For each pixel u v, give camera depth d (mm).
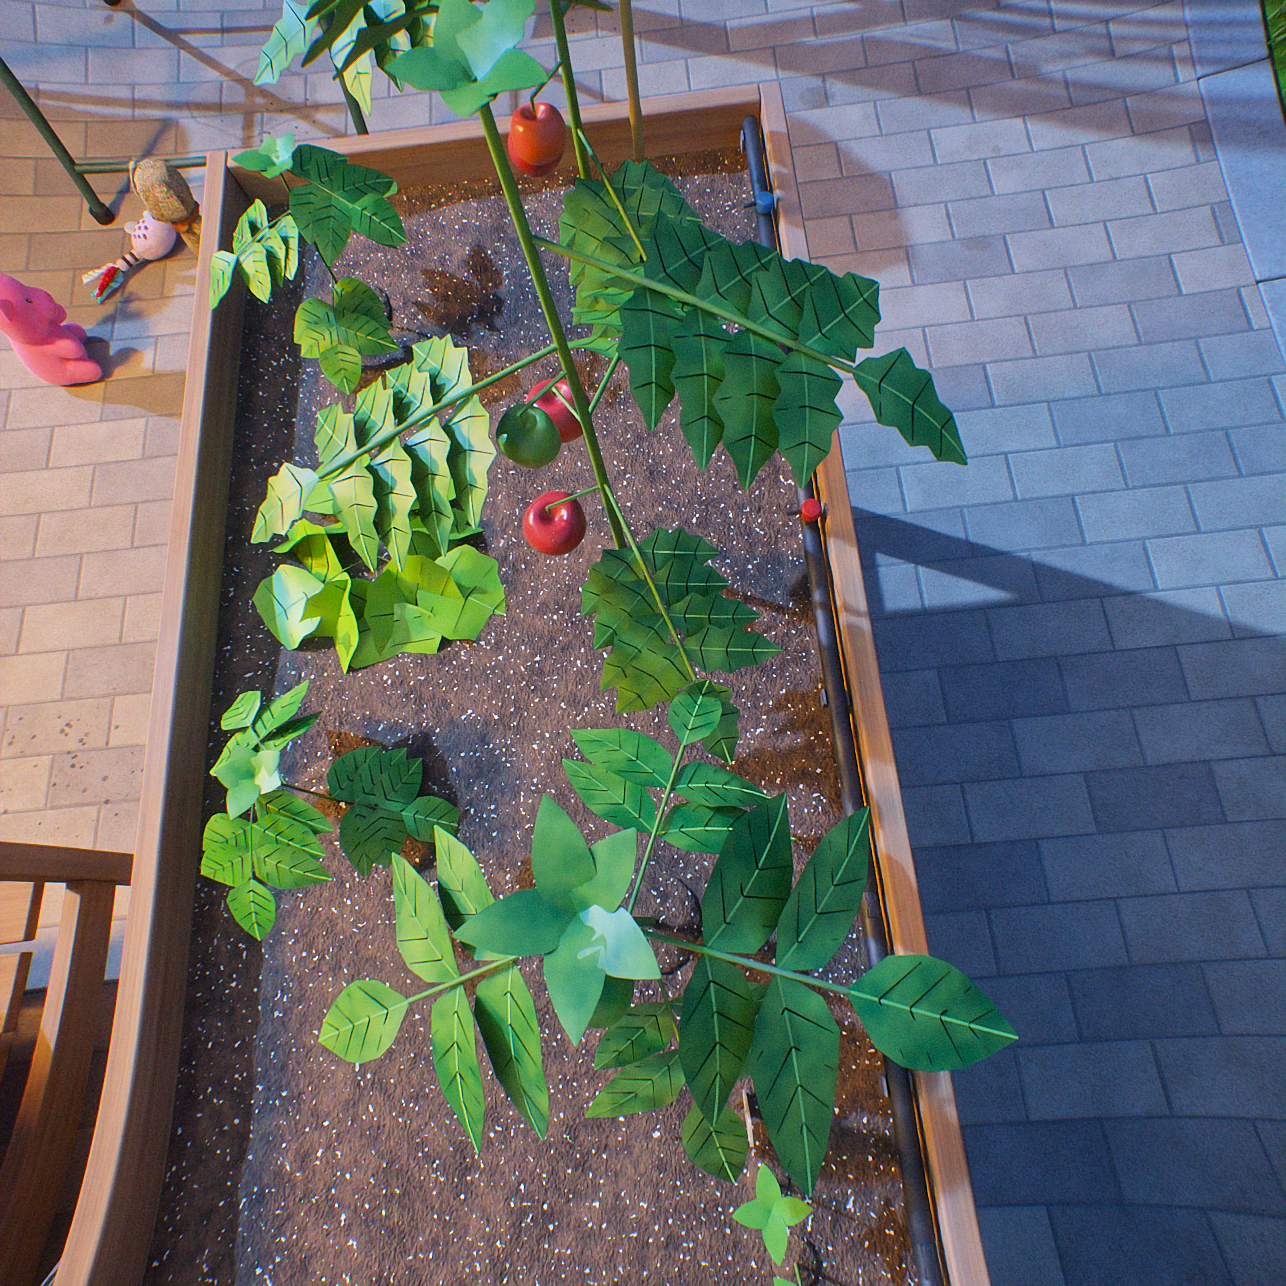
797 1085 340
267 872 583
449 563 758
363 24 566
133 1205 606
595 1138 624
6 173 1968
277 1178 629
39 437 1750
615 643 614
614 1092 563
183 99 2013
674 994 648
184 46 2060
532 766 711
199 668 735
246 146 1958
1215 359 1605
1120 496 1534
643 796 531
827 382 407
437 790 707
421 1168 625
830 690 670
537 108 671
